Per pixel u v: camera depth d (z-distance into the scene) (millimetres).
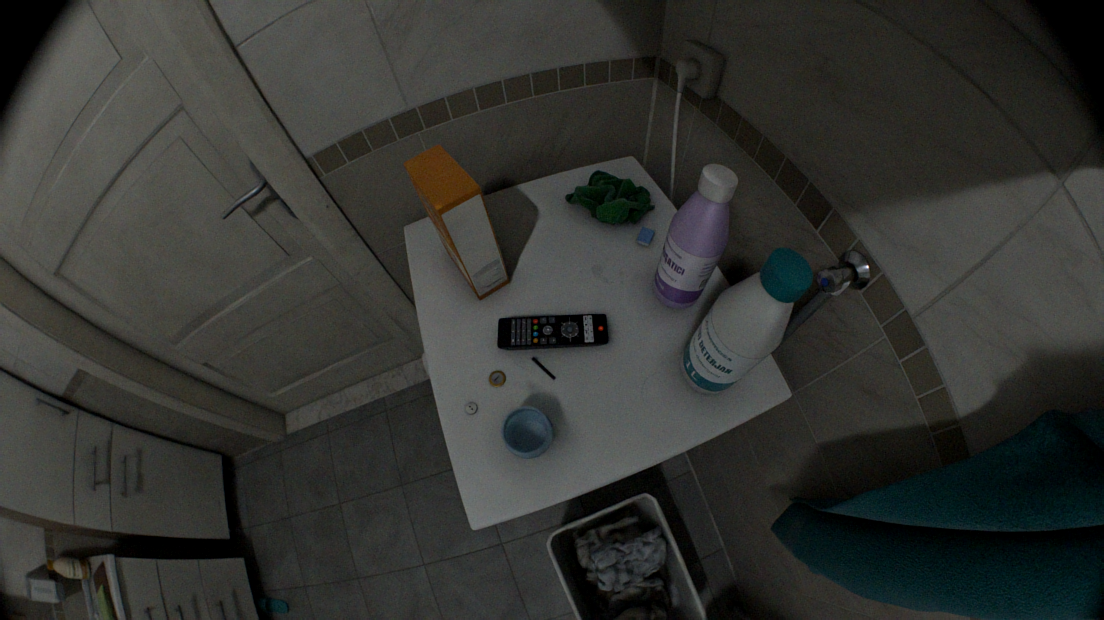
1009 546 92
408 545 1198
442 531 1215
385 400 1427
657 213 611
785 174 392
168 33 126
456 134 560
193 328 744
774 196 435
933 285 229
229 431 1136
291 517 1251
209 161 419
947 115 128
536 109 566
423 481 1290
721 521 1080
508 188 664
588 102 581
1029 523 76
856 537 323
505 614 1085
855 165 273
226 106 292
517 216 631
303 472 1328
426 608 1102
